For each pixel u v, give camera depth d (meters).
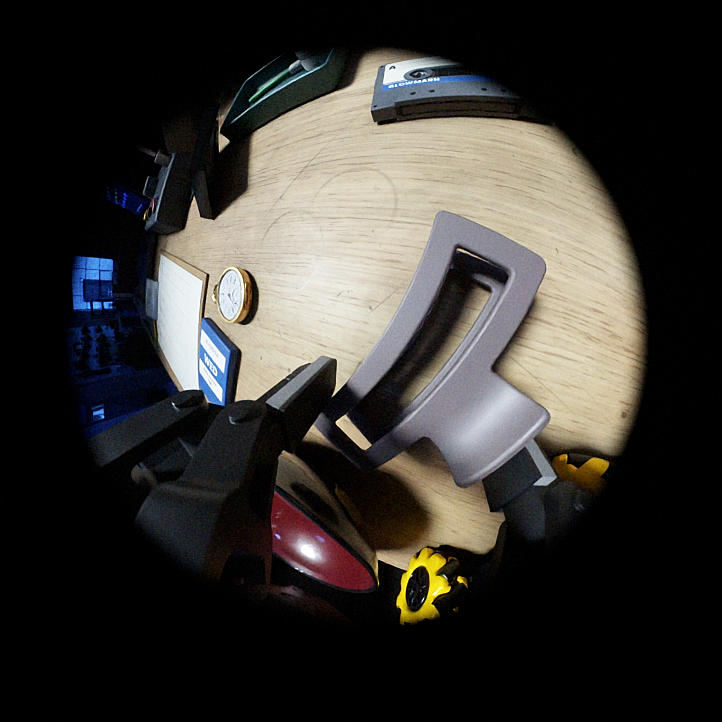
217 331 0.134
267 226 0.103
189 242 0.162
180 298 0.175
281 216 0.097
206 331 0.136
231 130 0.095
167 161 0.115
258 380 0.124
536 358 0.056
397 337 0.053
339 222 0.083
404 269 0.074
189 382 0.193
